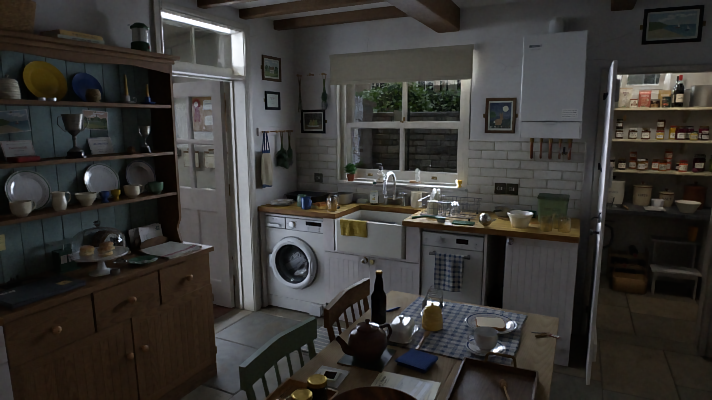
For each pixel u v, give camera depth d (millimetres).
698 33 2864
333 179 4205
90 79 2456
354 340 1607
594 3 3105
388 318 2001
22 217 2054
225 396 2706
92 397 2156
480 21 3451
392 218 3802
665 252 4594
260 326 3648
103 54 2317
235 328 3612
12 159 2021
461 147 3734
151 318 2441
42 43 2046
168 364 2566
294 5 3293
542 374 1545
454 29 3461
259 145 3851
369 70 3836
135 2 2703
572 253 2855
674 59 2952
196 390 2765
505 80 3434
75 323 2058
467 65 3479
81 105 2251
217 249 3975
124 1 2637
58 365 1998
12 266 2176
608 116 2609
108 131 2585
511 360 1634
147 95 2645
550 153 3305
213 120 3758
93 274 2256
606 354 3173
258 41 3744
